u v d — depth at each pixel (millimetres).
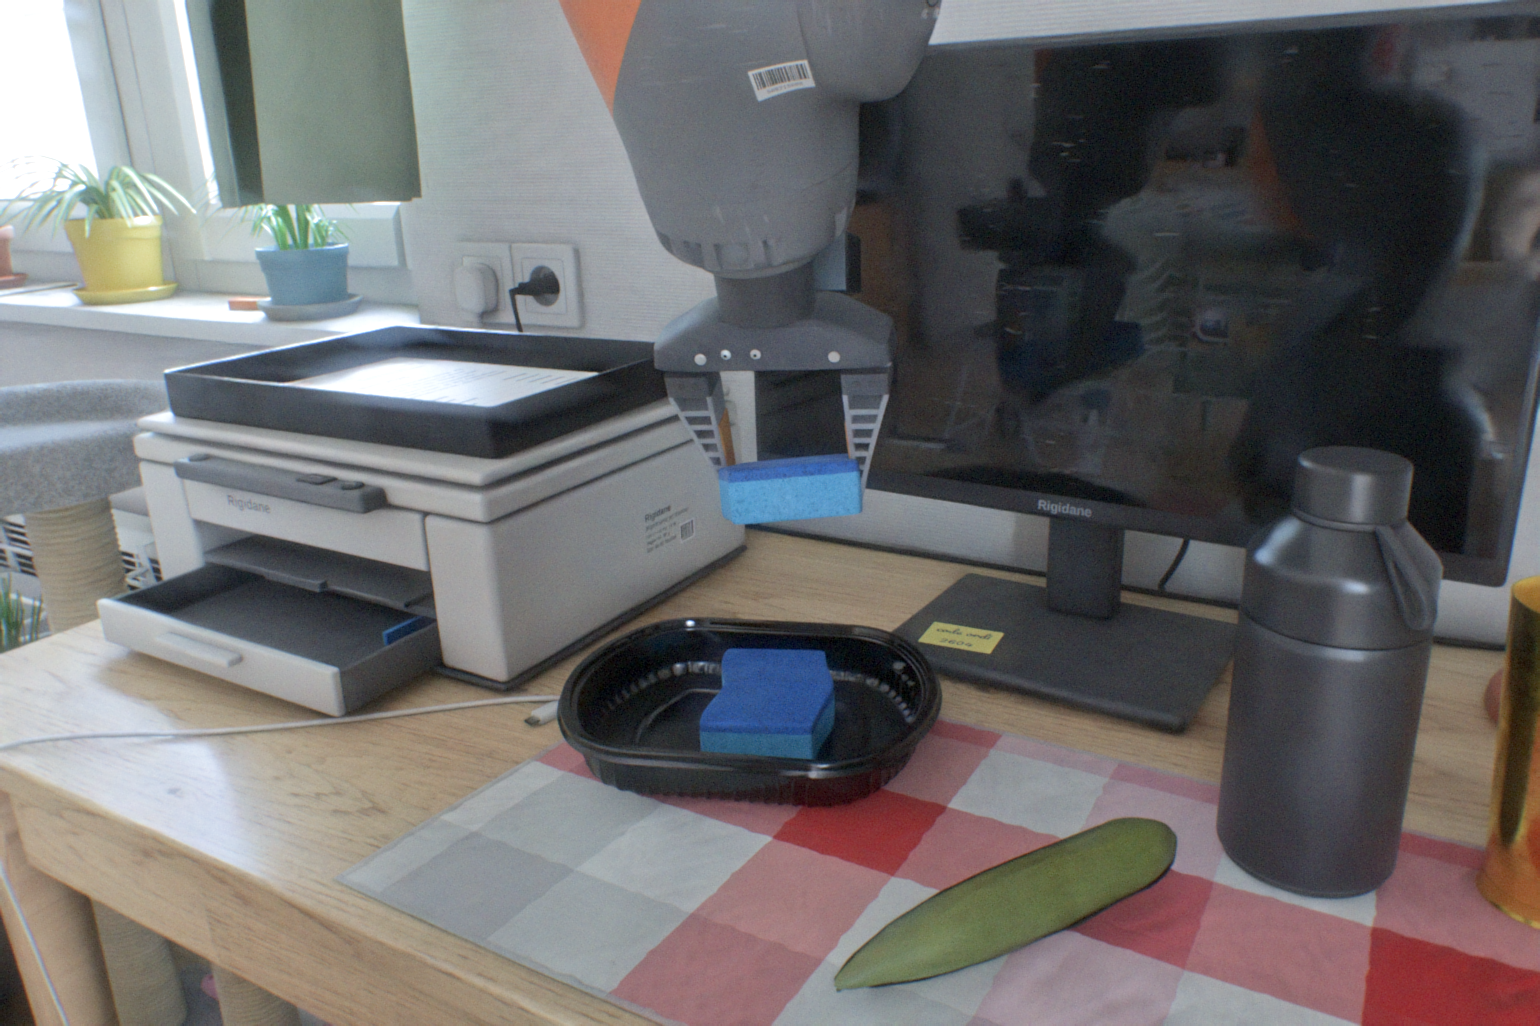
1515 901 506
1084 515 743
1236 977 479
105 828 633
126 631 802
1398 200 596
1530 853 495
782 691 674
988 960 479
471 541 714
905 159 742
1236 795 538
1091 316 703
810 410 837
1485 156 570
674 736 681
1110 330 699
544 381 926
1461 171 578
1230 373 667
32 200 1747
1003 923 476
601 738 681
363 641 799
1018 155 700
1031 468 753
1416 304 605
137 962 1383
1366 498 478
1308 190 618
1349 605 477
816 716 646
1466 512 619
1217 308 661
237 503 831
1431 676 734
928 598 881
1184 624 788
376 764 667
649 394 867
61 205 1362
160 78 1470
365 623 829
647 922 523
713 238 499
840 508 553
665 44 435
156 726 719
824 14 415
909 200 748
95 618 1118
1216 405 676
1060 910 485
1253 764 524
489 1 1064
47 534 1081
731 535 956
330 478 754
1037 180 698
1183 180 652
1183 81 637
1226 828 550
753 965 494
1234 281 652
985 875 494
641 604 862
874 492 1004
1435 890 529
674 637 756
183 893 690
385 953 522
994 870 497
